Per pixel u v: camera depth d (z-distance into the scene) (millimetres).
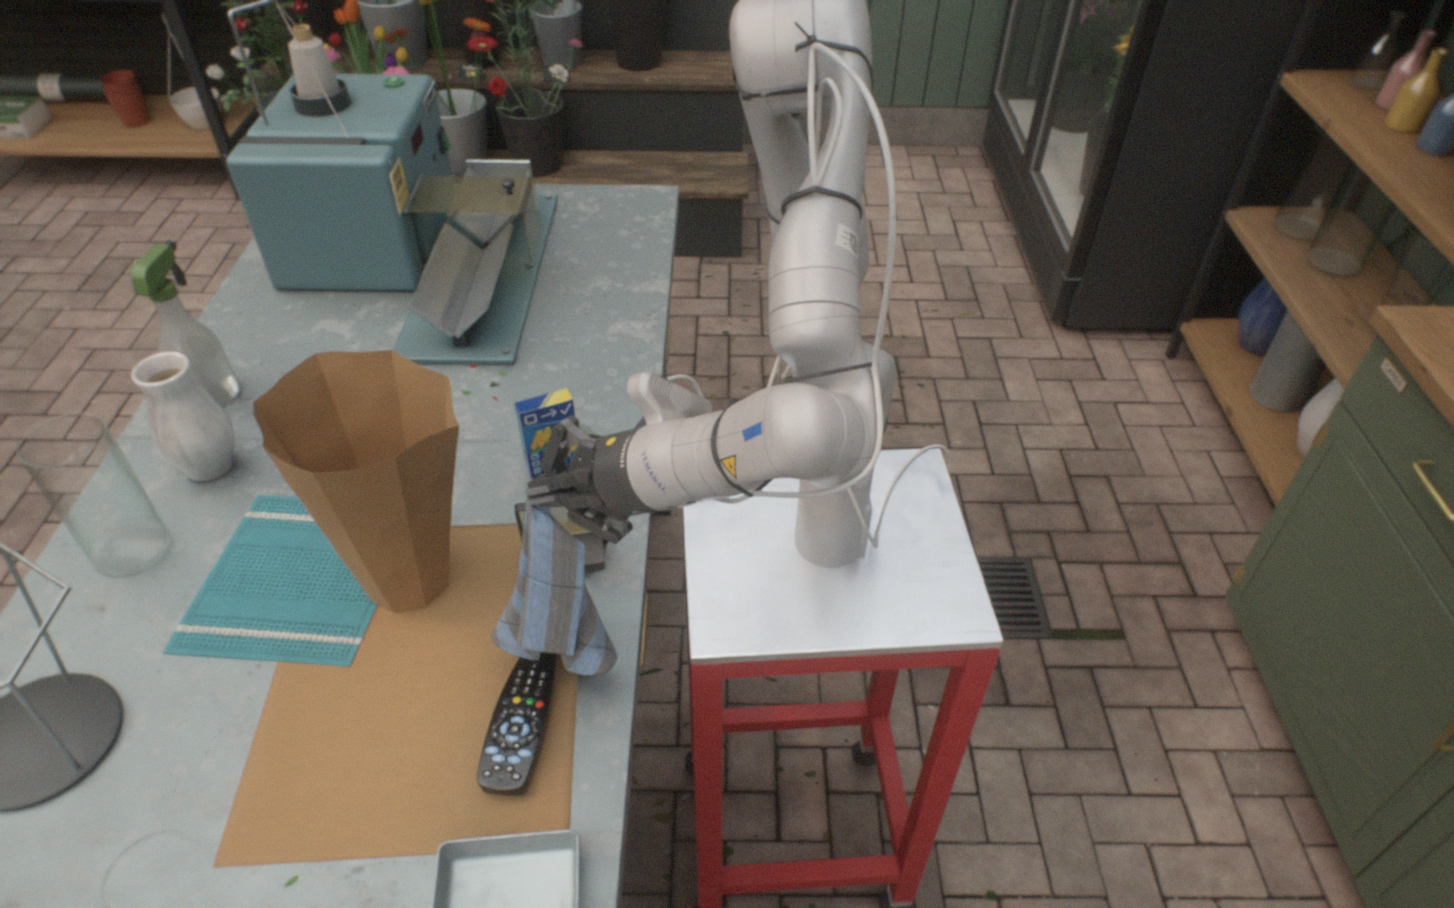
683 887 1874
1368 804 1761
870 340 3130
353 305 1688
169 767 1064
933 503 1381
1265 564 2103
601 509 891
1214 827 1975
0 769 1048
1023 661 2258
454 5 3240
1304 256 2548
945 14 3741
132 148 3581
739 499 775
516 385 1538
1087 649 2283
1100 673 2236
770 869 1691
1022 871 1906
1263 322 2766
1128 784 2042
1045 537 2534
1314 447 1939
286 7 3218
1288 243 2593
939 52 3842
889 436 2805
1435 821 1601
